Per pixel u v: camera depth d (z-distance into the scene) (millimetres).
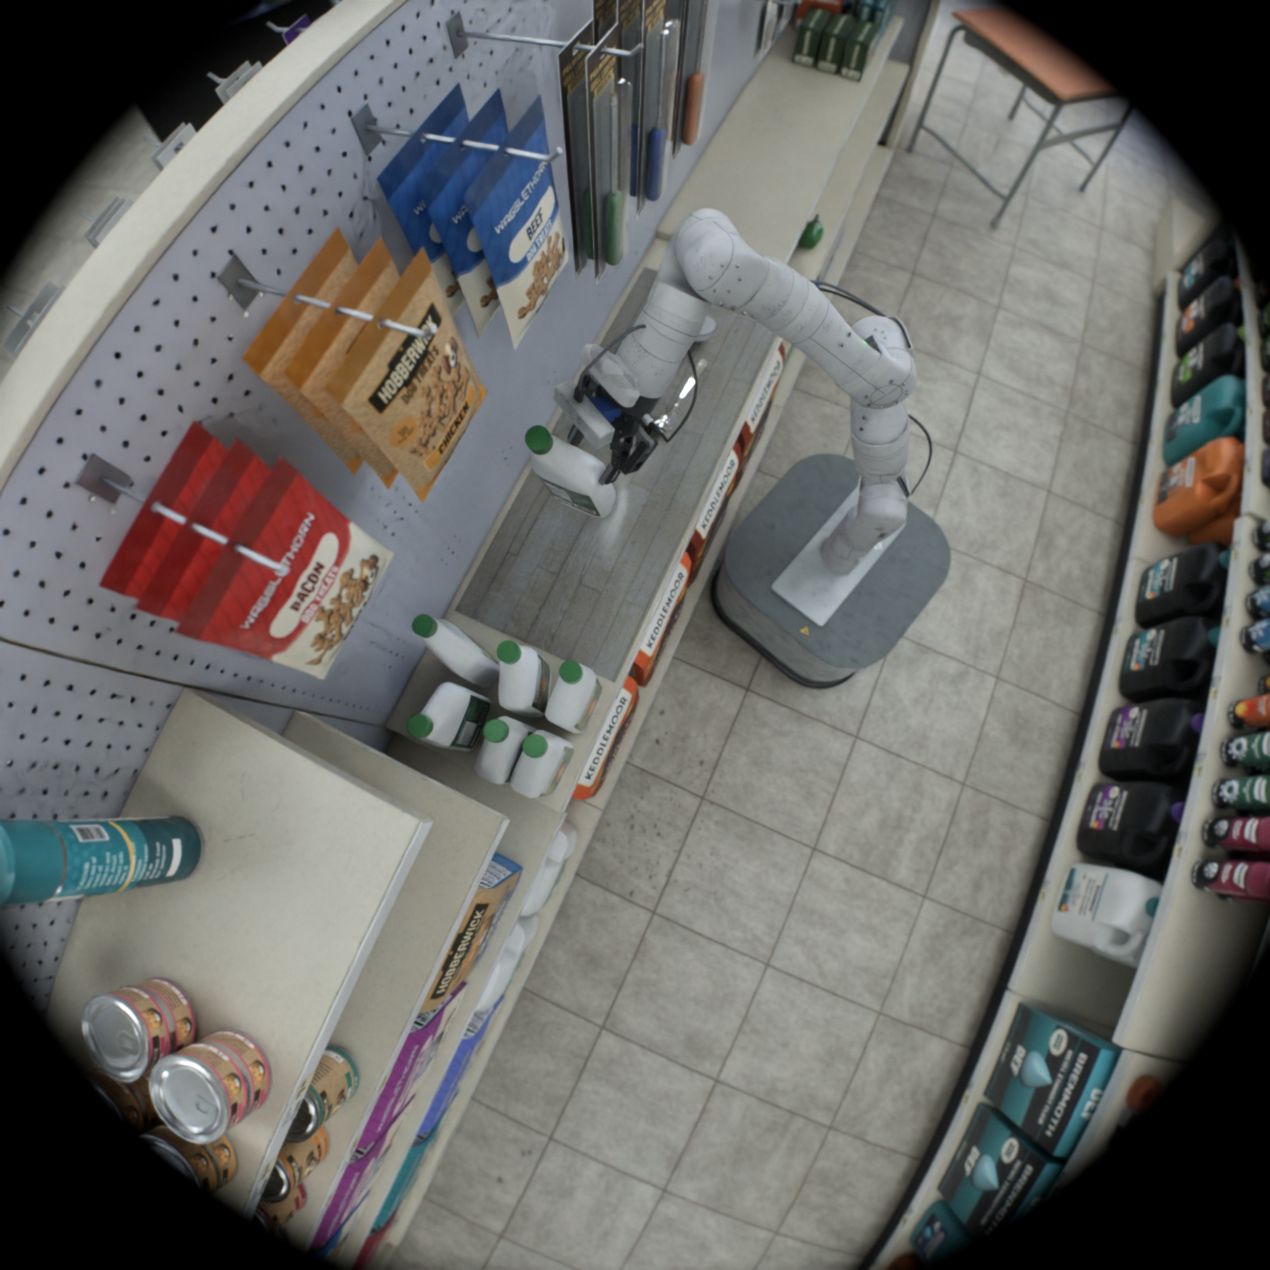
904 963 1516
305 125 524
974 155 2201
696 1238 1357
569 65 543
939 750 1649
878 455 979
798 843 1603
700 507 1203
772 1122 1430
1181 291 1820
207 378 498
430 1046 914
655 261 1358
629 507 1205
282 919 552
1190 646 1314
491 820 781
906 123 2251
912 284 2036
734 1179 1396
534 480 1227
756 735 1677
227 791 584
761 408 1426
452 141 506
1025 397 1913
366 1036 718
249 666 705
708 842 1612
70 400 390
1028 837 1581
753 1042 1483
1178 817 1178
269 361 474
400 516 888
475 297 625
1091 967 1364
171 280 425
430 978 739
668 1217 1375
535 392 1143
